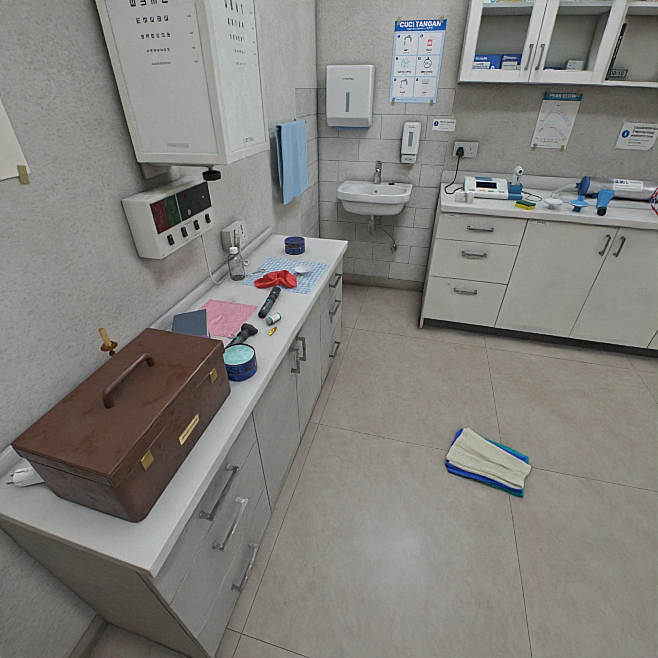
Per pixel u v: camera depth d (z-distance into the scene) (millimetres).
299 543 1332
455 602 1167
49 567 846
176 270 1224
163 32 717
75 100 780
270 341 1126
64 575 849
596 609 1136
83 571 752
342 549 1313
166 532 640
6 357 722
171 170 1123
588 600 1159
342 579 1230
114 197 928
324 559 1285
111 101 870
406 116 2289
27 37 661
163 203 990
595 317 2121
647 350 2209
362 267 2981
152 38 729
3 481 721
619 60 1849
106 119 865
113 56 766
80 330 888
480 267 2142
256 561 1280
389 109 2292
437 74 2117
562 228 1901
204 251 1299
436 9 1950
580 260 1965
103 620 1091
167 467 705
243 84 855
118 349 1021
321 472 1583
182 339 854
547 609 1142
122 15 717
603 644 1058
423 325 2548
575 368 2147
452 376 2100
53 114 738
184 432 746
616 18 1568
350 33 2117
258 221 1788
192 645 913
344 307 2761
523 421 1811
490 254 2083
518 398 1946
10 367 733
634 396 1944
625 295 2002
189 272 1298
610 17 1572
